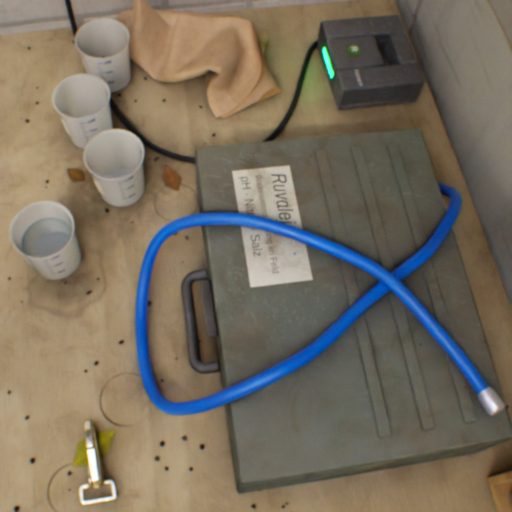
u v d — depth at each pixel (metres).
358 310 0.582
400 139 0.685
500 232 0.784
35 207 0.652
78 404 0.634
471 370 0.564
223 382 0.618
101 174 0.738
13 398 0.632
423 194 0.657
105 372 0.650
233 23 0.800
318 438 0.544
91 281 0.692
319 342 0.563
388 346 0.584
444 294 0.610
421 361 0.579
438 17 0.858
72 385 0.642
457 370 0.576
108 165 0.739
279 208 0.638
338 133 0.799
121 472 0.609
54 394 0.637
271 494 0.610
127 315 0.678
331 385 0.564
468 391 0.568
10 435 0.616
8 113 0.780
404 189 0.656
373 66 0.795
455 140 0.868
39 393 0.636
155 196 0.742
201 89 0.814
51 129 0.773
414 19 0.941
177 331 0.674
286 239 0.623
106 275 0.696
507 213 0.761
